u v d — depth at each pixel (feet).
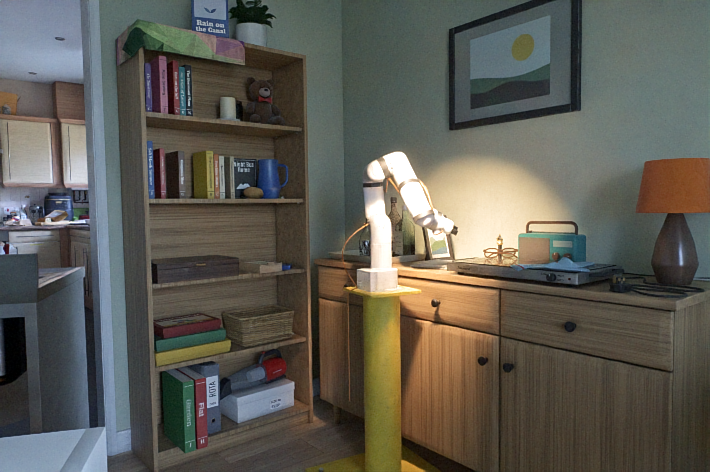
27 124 19.831
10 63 18.149
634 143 5.978
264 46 8.088
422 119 8.462
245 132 8.323
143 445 7.211
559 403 5.234
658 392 4.516
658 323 4.489
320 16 9.615
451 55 7.843
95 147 7.245
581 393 5.052
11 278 4.836
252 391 8.102
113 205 7.446
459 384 6.215
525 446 5.559
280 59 8.214
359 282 6.472
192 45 7.013
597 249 6.363
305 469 6.948
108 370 7.426
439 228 6.428
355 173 9.826
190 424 6.942
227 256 7.852
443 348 6.382
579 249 6.131
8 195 20.378
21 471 2.035
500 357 5.778
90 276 17.735
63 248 19.993
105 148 7.352
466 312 6.084
